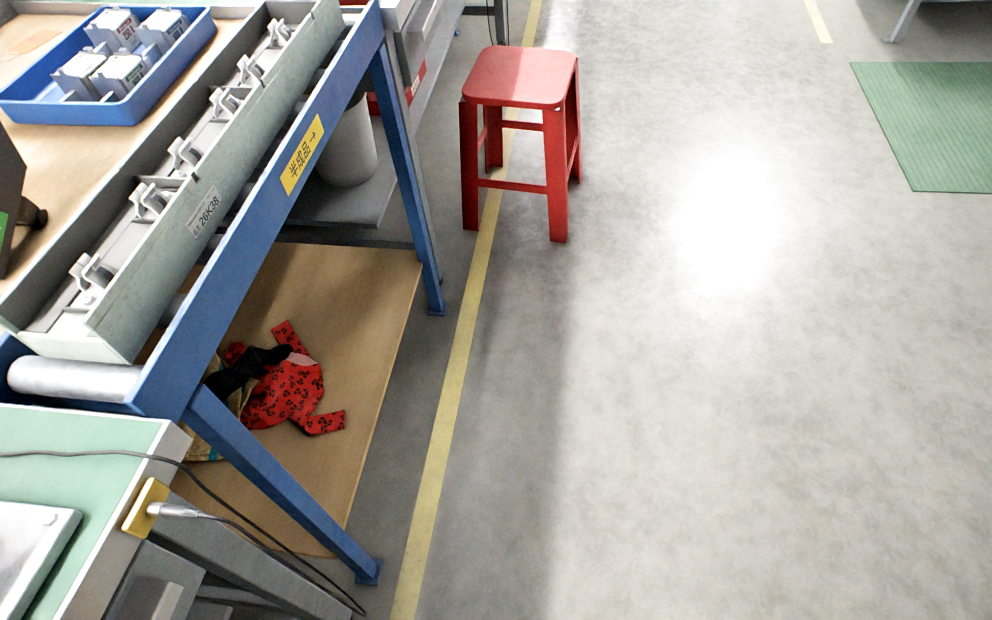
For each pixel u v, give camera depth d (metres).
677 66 2.294
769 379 1.391
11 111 0.814
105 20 0.915
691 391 1.382
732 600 1.097
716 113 2.082
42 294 0.530
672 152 1.953
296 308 1.334
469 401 1.397
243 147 0.675
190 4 1.016
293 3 0.842
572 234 1.732
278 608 0.983
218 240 0.627
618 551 1.164
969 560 1.120
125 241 0.580
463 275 1.652
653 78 2.247
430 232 1.461
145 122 0.823
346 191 1.602
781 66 2.257
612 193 1.838
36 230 0.689
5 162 0.639
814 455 1.266
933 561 1.121
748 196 1.798
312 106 0.758
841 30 2.407
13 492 0.461
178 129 0.687
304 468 1.087
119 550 0.448
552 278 1.627
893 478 1.225
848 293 1.541
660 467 1.268
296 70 0.782
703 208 1.774
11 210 0.646
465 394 1.409
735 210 1.762
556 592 1.122
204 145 0.677
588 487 1.249
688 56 2.338
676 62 2.313
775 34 2.414
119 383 0.519
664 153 1.952
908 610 1.072
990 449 1.255
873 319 1.484
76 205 0.714
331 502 1.044
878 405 1.333
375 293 1.350
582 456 1.294
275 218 0.688
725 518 1.192
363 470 1.300
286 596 0.821
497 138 1.846
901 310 1.497
